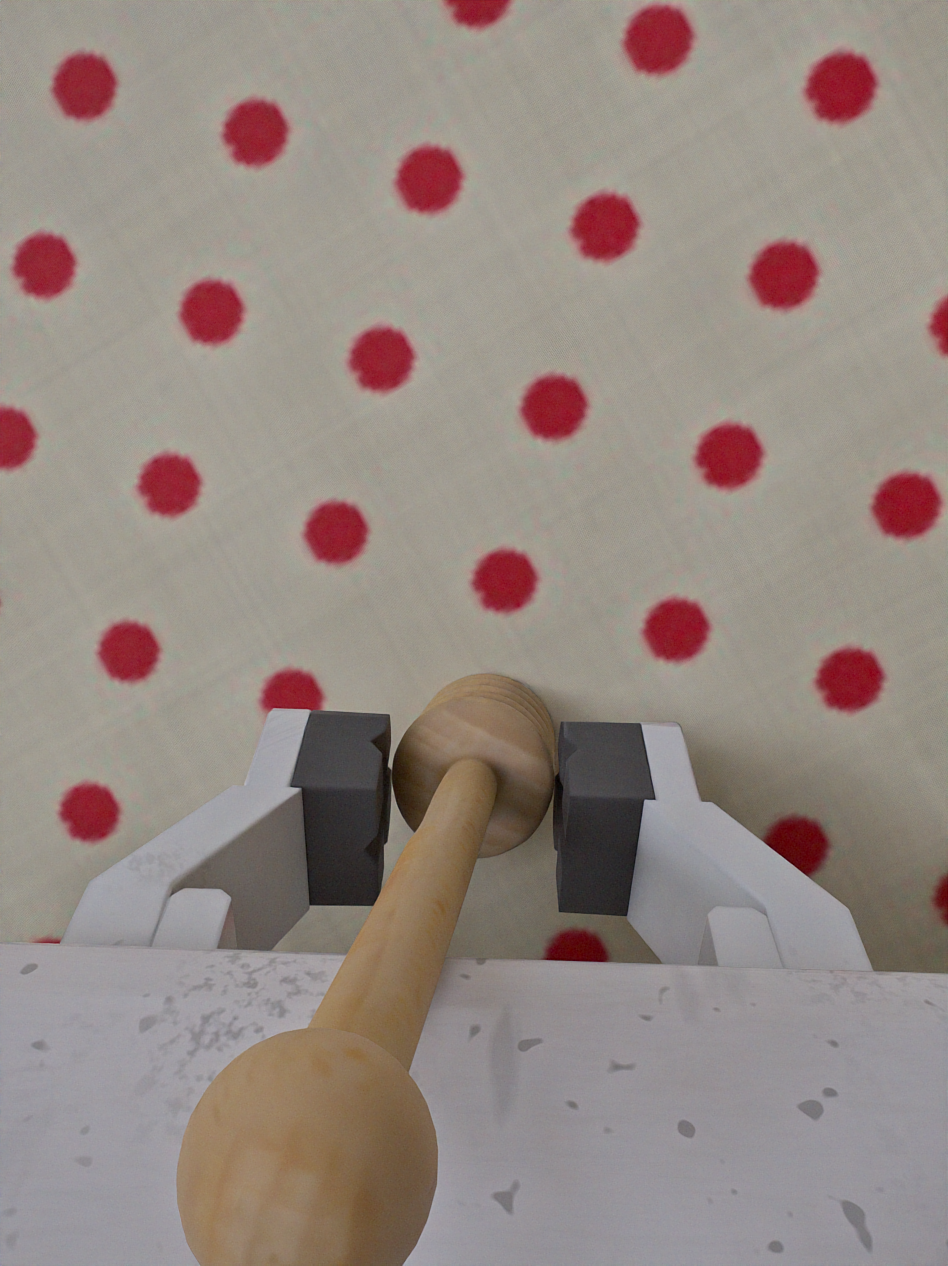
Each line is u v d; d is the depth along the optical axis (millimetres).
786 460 147
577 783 116
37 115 150
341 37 146
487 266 147
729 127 143
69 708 158
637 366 147
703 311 146
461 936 157
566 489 149
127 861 100
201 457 153
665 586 150
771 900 99
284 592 154
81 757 158
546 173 145
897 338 144
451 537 151
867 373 145
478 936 157
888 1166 68
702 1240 63
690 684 151
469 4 144
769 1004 79
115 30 148
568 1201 65
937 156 142
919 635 148
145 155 149
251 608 154
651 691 151
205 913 95
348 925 158
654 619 150
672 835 110
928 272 143
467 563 151
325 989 78
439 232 147
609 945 155
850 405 146
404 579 152
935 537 146
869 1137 69
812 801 151
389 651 153
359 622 153
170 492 153
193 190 149
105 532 155
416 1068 73
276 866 113
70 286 152
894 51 141
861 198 143
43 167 150
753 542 148
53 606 156
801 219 144
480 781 116
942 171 142
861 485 146
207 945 91
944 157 142
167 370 152
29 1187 65
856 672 149
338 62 146
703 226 145
